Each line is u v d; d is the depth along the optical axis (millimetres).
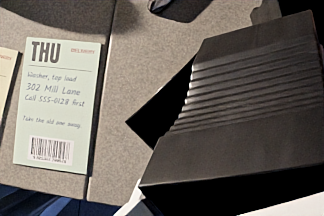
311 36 165
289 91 149
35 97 375
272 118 133
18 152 376
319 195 92
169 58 372
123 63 374
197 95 179
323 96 134
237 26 369
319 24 342
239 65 178
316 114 123
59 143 374
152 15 373
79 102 373
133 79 373
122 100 374
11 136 378
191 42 371
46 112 374
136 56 373
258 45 179
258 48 177
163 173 136
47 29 377
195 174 128
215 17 370
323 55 186
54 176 376
